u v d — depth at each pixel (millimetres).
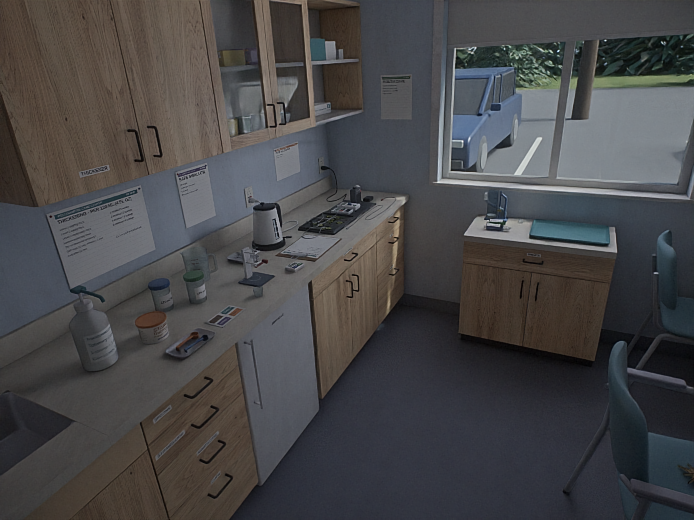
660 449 1643
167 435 1494
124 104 1499
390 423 2456
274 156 2814
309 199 3225
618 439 1394
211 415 1622
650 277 2747
